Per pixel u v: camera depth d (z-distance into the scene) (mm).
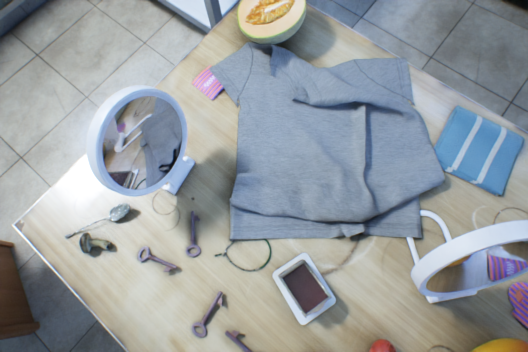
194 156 706
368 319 584
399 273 606
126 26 1801
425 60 1623
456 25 1680
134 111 536
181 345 588
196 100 751
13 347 1305
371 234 629
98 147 502
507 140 660
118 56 1738
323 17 807
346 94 694
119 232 661
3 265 1337
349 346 572
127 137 539
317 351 572
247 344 582
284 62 758
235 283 617
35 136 1608
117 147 530
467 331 569
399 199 632
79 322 1319
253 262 627
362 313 588
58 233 667
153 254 643
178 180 665
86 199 688
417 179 638
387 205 633
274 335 584
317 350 573
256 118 724
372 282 604
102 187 695
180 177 667
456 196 646
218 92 748
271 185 663
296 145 698
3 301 1240
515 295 582
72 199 690
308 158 687
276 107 730
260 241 640
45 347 1297
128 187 569
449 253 432
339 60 764
